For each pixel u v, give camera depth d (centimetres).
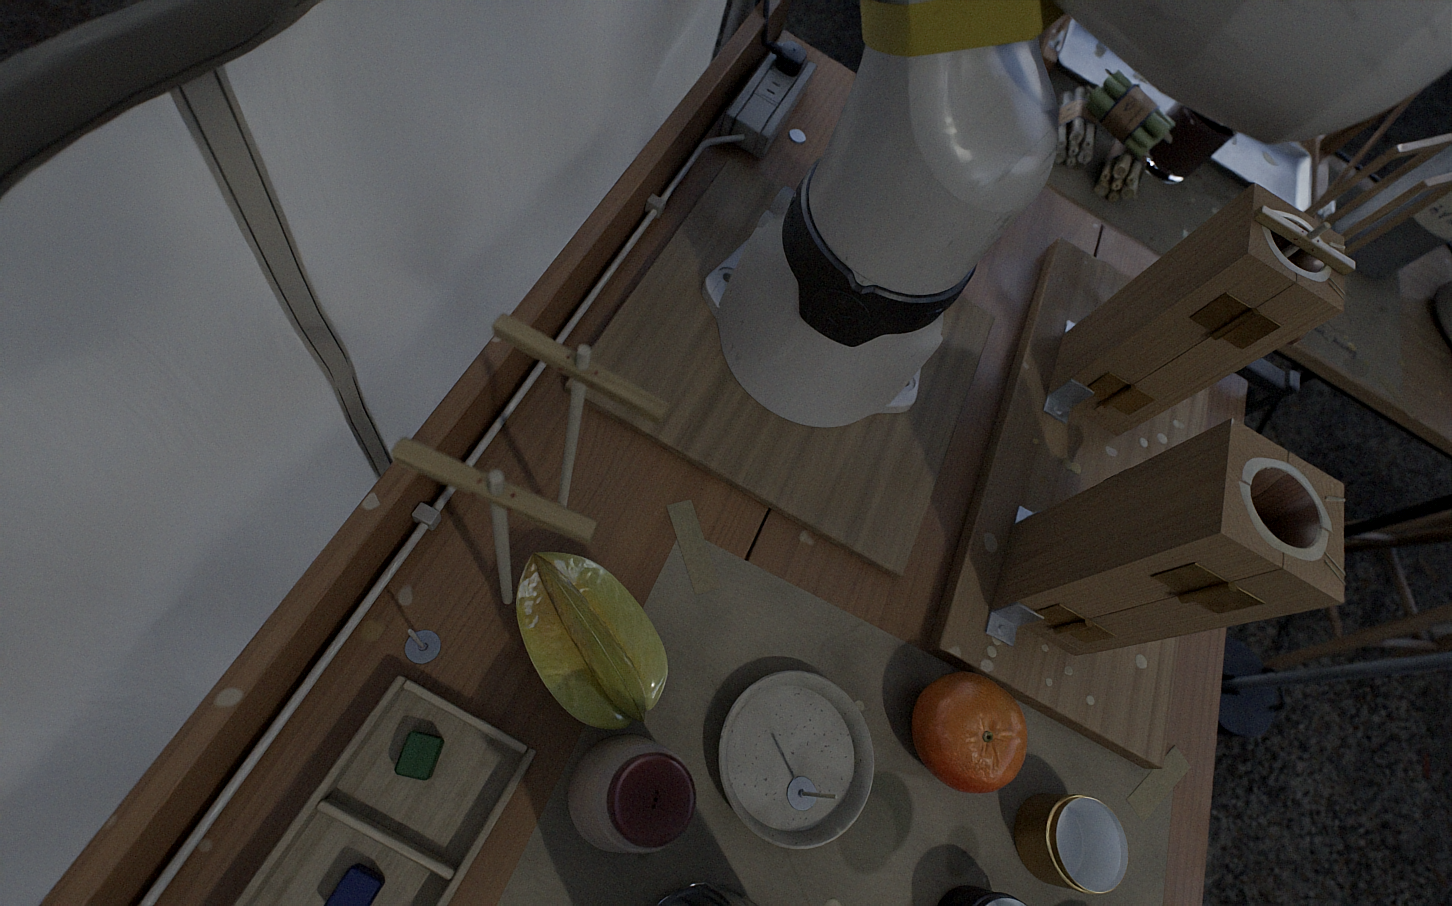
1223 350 47.8
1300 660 152.6
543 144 56.4
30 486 28.9
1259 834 142.2
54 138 22.9
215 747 31.7
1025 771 46.8
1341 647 146.2
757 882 39.7
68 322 26.5
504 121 49.7
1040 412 57.0
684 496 47.3
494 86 45.8
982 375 59.2
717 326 52.0
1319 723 157.6
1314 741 155.1
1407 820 154.0
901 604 48.9
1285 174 105.5
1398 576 159.3
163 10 23.4
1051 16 27.8
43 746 36.5
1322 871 143.5
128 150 25.6
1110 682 49.2
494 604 41.3
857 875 41.3
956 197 32.7
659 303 51.3
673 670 42.8
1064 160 91.1
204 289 32.2
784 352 46.5
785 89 62.1
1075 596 42.5
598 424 47.5
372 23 32.7
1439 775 161.9
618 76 62.5
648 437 47.8
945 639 46.8
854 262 38.3
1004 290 63.9
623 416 47.1
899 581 49.5
